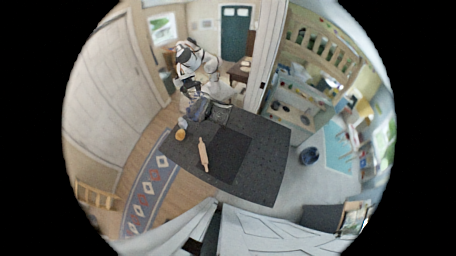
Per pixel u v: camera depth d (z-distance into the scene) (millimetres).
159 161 1245
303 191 1061
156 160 1247
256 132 736
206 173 572
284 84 956
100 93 477
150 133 1485
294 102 1159
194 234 211
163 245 85
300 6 621
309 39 541
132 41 543
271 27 319
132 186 950
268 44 414
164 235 130
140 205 822
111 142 813
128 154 1191
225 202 1037
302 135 1173
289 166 1285
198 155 630
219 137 701
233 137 705
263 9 242
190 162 602
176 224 222
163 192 1018
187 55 433
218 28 2040
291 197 1036
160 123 1604
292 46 662
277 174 574
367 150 914
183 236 166
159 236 113
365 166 768
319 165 1258
